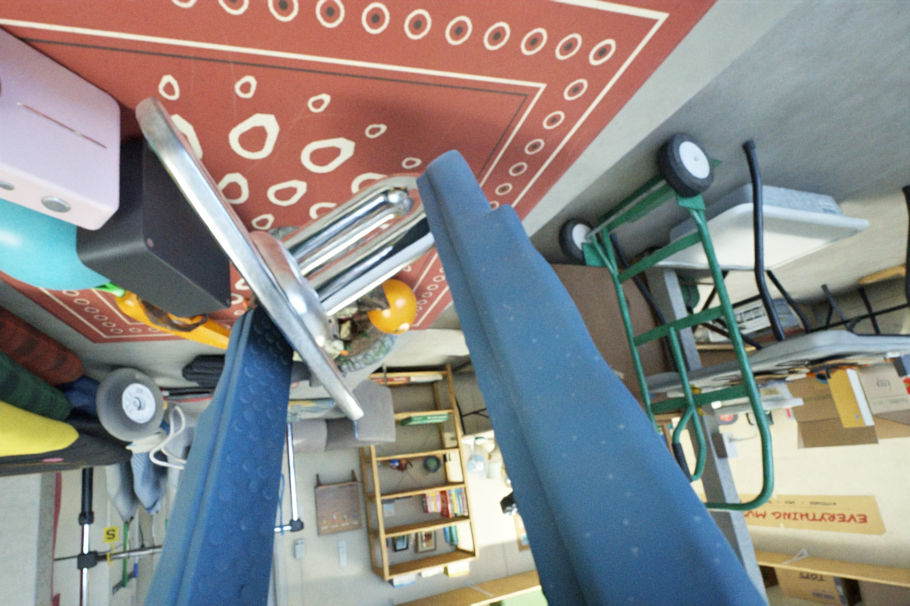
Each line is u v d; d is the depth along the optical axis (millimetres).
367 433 2663
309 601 3365
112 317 390
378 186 116
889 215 1981
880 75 1137
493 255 60
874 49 1052
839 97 1198
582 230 1643
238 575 74
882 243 2311
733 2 170
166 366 560
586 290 1930
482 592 3621
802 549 3539
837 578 3122
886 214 1967
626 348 1932
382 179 117
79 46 156
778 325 1312
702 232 1297
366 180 248
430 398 4181
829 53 1047
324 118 201
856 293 3182
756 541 3873
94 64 163
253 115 195
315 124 204
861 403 1394
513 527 4166
